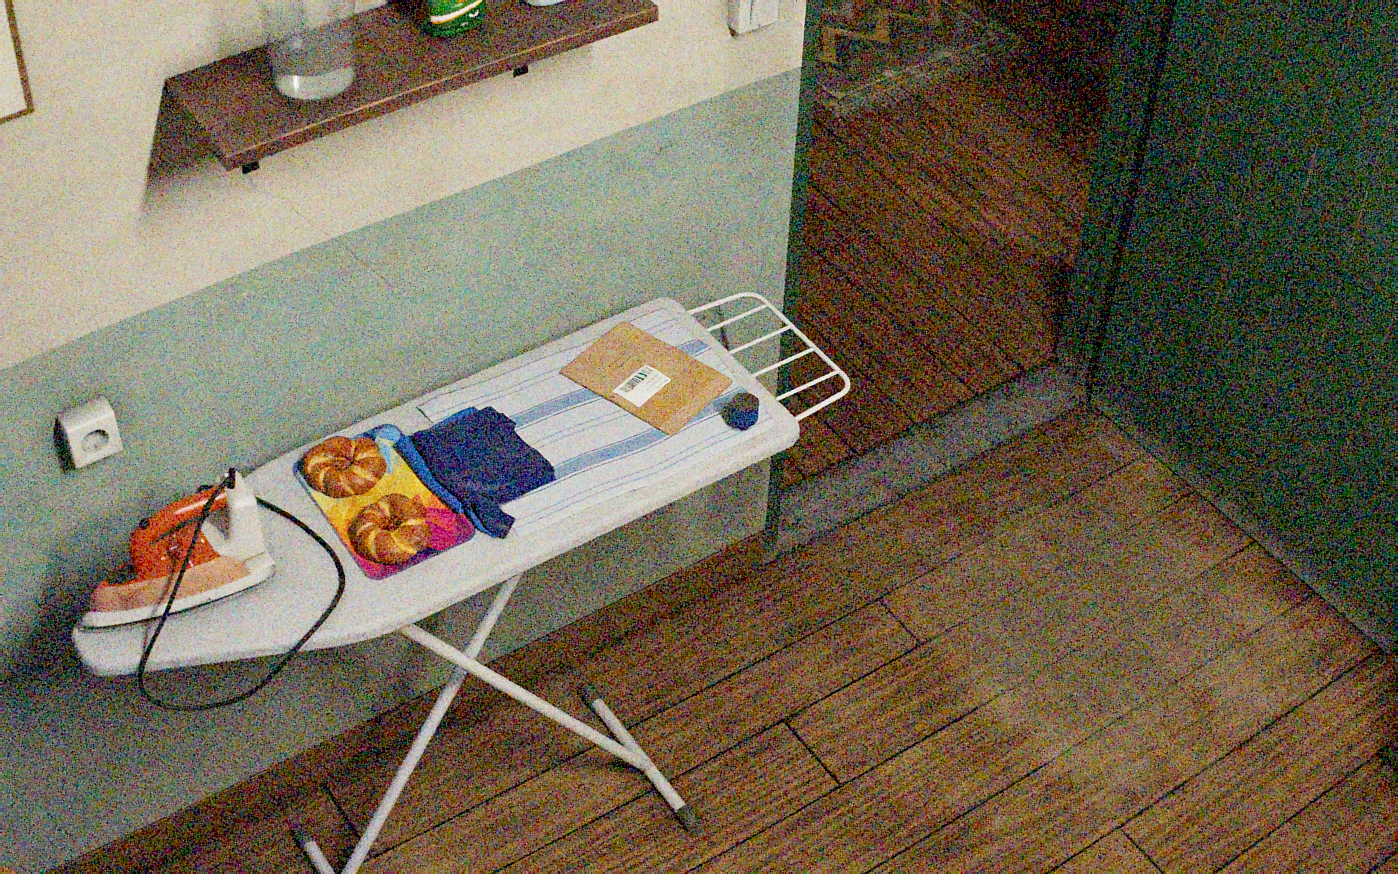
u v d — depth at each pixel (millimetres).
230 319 2517
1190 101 3387
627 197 2823
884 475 3853
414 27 2307
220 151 2115
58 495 2520
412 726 3312
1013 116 4800
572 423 2668
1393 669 3492
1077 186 4587
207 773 3066
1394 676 3479
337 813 3222
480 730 3362
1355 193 3133
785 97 2888
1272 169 3281
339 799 3243
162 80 2222
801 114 2937
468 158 2591
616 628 3493
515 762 3313
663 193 2863
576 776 3295
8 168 2164
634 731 3370
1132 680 3471
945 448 3914
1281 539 3653
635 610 3493
